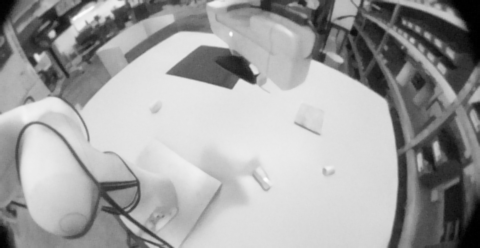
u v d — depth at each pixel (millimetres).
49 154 50
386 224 261
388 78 694
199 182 398
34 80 270
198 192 382
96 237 712
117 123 548
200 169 438
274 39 121
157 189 303
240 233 332
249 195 392
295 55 114
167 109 579
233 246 311
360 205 333
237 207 374
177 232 315
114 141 495
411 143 354
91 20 4118
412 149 342
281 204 373
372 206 319
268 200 382
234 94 613
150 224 275
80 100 1858
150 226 272
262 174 394
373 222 285
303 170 426
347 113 553
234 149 475
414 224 161
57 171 51
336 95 617
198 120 542
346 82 686
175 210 342
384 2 685
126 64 1001
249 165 443
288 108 567
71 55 4136
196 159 457
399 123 674
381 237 239
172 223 329
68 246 494
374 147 449
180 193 379
